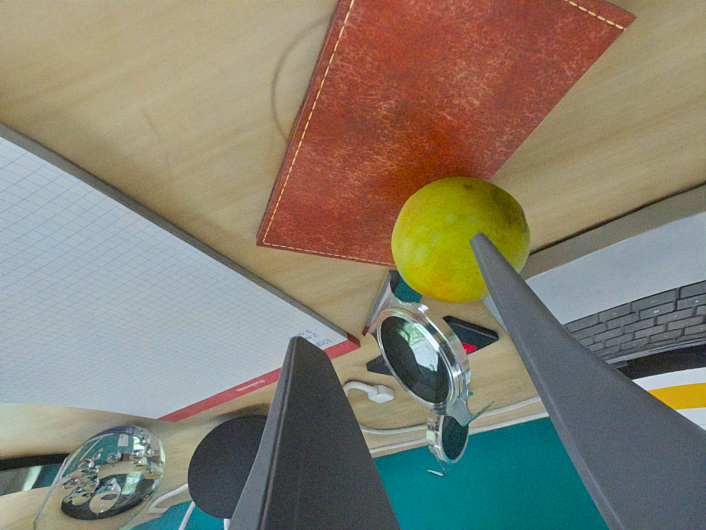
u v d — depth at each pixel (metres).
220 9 0.116
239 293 0.220
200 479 0.372
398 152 0.158
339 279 0.236
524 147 0.175
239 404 0.380
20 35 0.118
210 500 0.366
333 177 0.163
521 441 0.647
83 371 0.265
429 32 0.123
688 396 0.368
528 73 0.139
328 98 0.135
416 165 0.165
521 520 0.597
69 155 0.146
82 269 0.186
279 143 0.154
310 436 0.084
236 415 0.405
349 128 0.146
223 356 0.280
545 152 0.179
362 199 0.176
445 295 0.155
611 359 0.382
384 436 0.580
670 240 0.223
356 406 0.445
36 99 0.130
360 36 0.121
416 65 0.131
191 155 0.152
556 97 0.149
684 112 0.174
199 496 0.368
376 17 0.117
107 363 0.261
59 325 0.219
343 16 0.116
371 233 0.196
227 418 0.407
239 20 0.118
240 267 0.210
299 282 0.232
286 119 0.146
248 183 0.167
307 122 0.141
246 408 0.393
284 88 0.137
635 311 0.301
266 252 0.205
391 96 0.138
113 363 0.263
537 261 0.237
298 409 0.084
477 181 0.151
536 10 0.124
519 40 0.130
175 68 0.127
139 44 0.120
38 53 0.121
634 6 0.136
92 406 0.312
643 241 0.220
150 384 0.298
